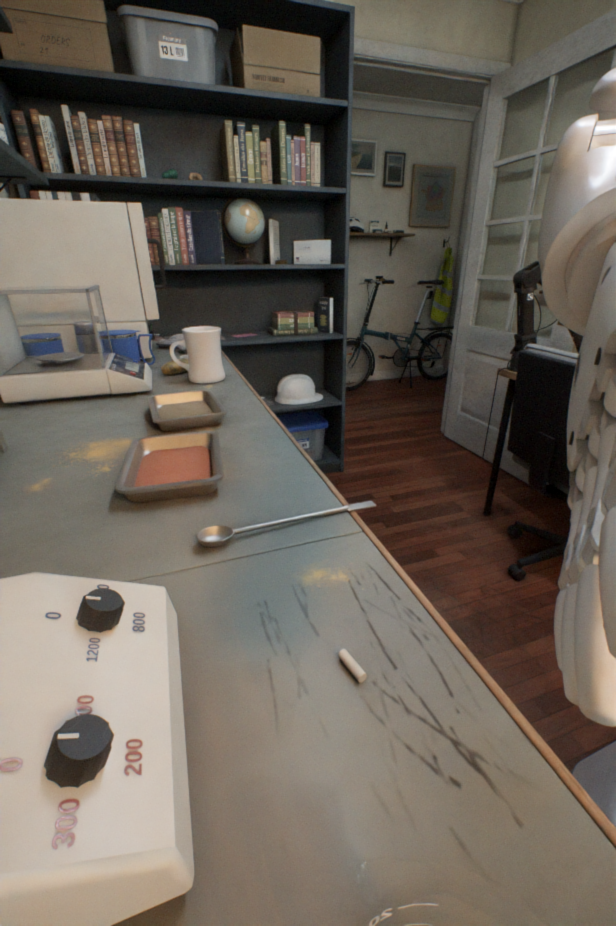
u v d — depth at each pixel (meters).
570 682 0.106
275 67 1.714
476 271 2.550
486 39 2.165
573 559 0.132
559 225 0.197
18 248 1.021
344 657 0.291
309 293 2.374
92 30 1.492
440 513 2.148
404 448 2.913
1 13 1.031
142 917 0.180
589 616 0.095
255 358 2.420
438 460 2.730
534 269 1.593
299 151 1.894
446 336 4.359
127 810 0.175
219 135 1.950
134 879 0.162
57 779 0.171
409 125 3.749
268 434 0.696
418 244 4.210
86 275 1.088
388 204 3.960
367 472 2.579
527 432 1.540
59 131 1.765
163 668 0.244
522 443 1.578
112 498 0.506
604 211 0.181
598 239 0.182
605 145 0.208
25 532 0.442
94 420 0.765
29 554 0.408
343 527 0.447
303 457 0.612
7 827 0.155
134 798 0.179
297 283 2.330
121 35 1.644
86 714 0.187
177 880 0.173
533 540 1.933
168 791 0.187
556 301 0.218
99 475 0.563
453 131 3.892
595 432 0.138
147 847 0.166
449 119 3.839
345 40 1.763
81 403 0.861
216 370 0.995
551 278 0.210
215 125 1.930
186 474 0.547
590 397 0.145
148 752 0.199
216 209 2.063
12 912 0.146
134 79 1.565
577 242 0.194
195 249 2.017
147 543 0.423
